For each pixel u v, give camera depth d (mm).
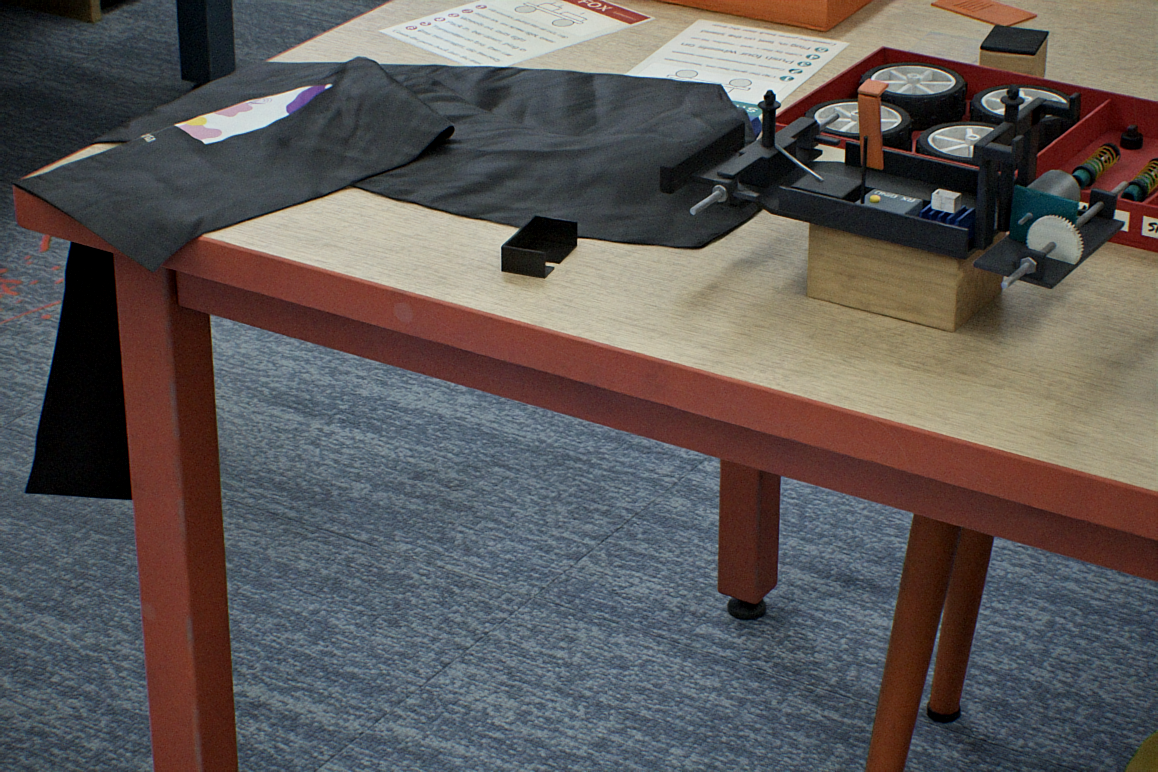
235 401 2900
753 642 2494
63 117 3587
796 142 1560
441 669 2455
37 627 2516
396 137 1712
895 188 1544
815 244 1523
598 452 2803
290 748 2349
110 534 2661
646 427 1555
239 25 3885
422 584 2581
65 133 3540
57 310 3089
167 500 1763
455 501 2716
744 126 1601
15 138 3525
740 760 2334
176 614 1797
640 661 2467
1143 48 1878
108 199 1651
